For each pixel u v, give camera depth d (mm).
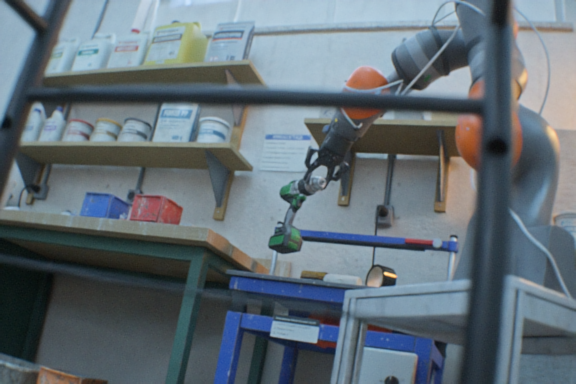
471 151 1129
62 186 2807
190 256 1657
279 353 2146
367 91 467
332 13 2712
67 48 2845
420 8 2577
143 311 2406
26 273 2487
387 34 2460
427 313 929
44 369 1751
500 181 406
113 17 3117
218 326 2267
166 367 2282
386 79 1525
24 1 555
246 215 2393
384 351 1369
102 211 1861
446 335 1219
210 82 2534
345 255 2189
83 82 2745
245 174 2461
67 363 2449
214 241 1627
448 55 1420
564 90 2101
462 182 2127
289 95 484
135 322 2401
